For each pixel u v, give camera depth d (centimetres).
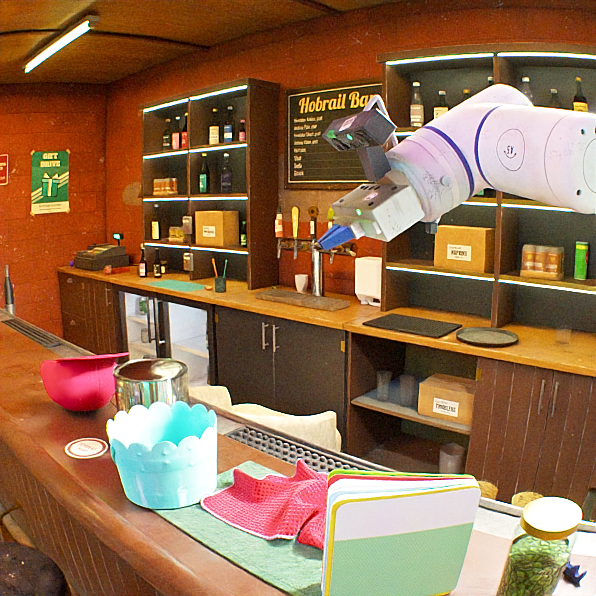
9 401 122.7
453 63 261.2
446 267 270.3
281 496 83.8
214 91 355.0
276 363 311.5
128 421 92.7
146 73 455.7
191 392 256.1
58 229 488.8
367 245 331.4
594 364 197.8
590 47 193.8
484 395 230.3
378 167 57.8
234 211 381.3
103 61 406.1
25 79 414.0
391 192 55.0
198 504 84.1
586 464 200.0
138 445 78.5
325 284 357.2
